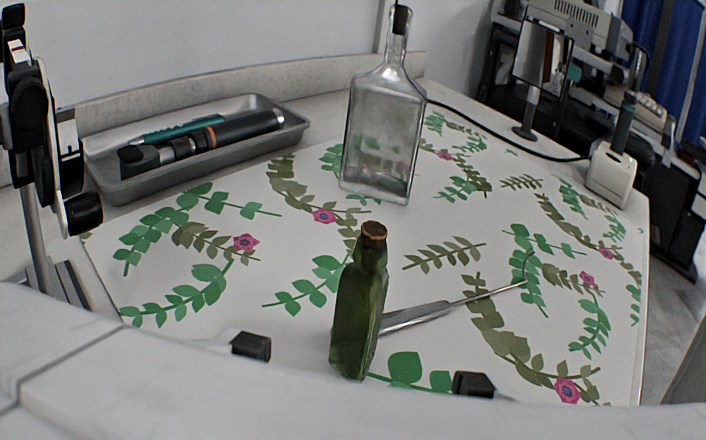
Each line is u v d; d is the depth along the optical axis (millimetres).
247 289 301
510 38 1025
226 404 58
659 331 1814
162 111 476
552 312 343
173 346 73
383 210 427
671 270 2401
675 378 1312
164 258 308
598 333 329
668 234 2450
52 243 291
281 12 589
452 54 1072
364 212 417
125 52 422
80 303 241
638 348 321
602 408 73
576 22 1073
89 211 140
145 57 446
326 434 56
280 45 612
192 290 288
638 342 328
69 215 134
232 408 57
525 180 574
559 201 542
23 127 93
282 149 502
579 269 409
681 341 1770
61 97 374
